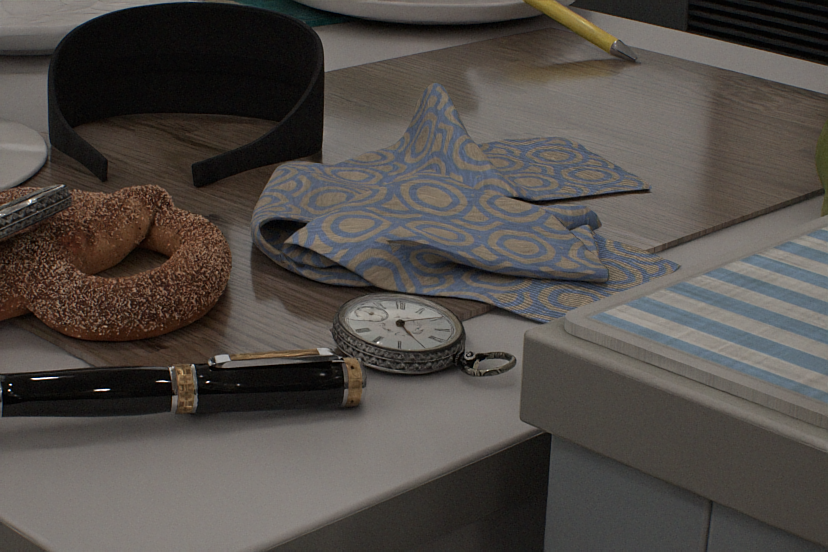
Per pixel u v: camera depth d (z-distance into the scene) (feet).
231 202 2.598
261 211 2.458
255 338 2.121
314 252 2.315
